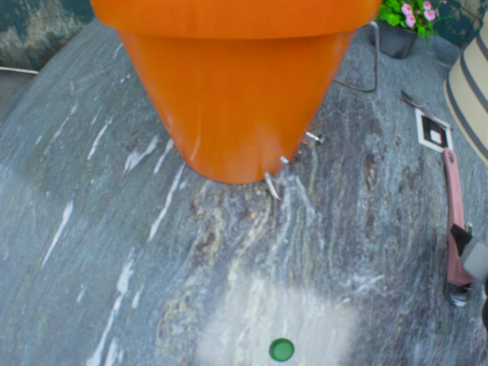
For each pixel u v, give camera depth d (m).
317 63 0.181
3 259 0.311
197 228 0.341
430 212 0.341
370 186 0.364
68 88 0.478
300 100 0.219
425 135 0.408
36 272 0.307
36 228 0.338
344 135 0.405
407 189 0.360
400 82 0.473
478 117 0.359
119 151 0.397
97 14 0.152
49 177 0.379
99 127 0.422
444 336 0.252
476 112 0.361
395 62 0.506
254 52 0.156
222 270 0.316
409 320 0.272
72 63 0.521
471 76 0.356
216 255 0.325
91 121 0.429
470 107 0.375
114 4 0.127
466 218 0.332
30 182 0.375
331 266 0.315
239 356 0.268
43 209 0.353
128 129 0.417
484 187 0.357
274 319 0.288
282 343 0.262
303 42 0.154
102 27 0.591
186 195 0.362
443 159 0.385
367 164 0.381
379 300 0.290
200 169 0.348
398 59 0.513
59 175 0.380
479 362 0.215
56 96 0.470
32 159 0.397
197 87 0.192
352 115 0.425
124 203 0.357
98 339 0.271
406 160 0.384
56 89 0.481
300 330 0.280
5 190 0.369
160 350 0.270
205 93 0.197
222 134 0.249
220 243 0.332
